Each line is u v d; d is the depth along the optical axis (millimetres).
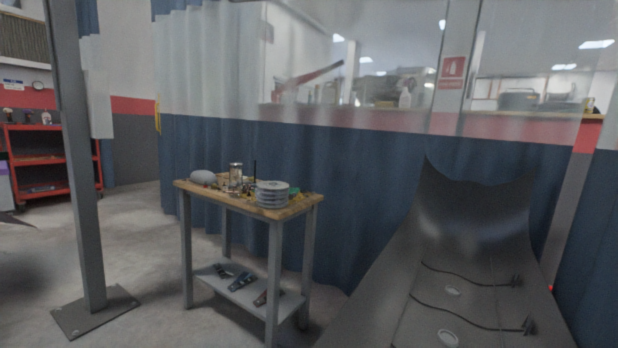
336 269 1545
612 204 713
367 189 1320
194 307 1498
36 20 2669
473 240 900
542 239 969
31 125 2542
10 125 2426
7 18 2517
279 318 1179
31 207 2741
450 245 910
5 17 2499
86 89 1190
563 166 911
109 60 3370
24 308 1400
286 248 1684
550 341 486
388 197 1312
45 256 1887
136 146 3823
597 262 639
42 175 3016
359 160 1335
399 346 516
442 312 616
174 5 1965
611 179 716
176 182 1306
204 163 2022
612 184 714
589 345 640
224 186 1230
